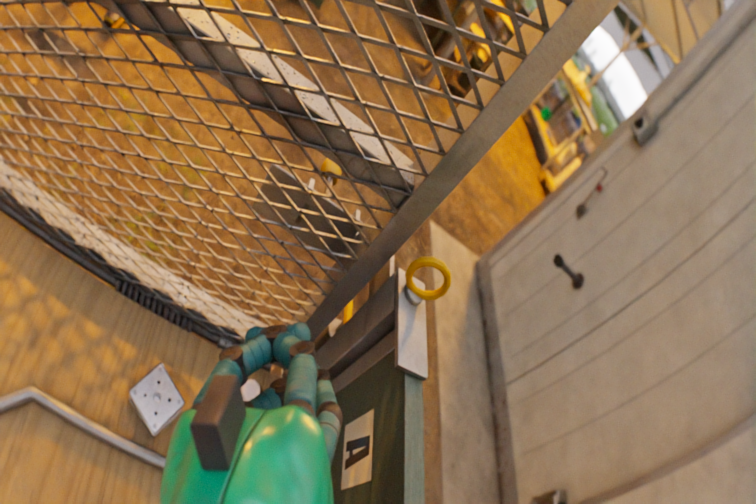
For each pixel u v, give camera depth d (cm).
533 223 193.1
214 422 13.5
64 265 43.6
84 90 110.0
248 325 56.4
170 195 118.6
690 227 112.1
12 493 27.6
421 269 189.8
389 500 30.7
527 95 27.8
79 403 38.2
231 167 141.4
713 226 103.0
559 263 145.5
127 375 44.2
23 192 37.4
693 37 283.0
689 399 94.7
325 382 26.6
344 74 28.0
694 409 91.8
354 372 44.5
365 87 239.4
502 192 313.7
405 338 36.7
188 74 147.1
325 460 17.0
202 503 13.0
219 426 13.6
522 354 171.0
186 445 15.7
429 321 175.7
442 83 28.1
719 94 109.5
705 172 110.6
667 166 128.0
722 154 104.6
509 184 334.4
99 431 37.5
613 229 146.1
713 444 76.8
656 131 136.3
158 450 42.7
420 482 30.9
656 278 120.7
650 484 90.9
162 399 43.5
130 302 48.7
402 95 270.3
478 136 30.6
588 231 158.6
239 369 22.5
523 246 194.6
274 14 25.2
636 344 120.6
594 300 144.6
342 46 246.6
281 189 35.6
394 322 40.4
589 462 121.1
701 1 238.6
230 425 14.7
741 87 99.9
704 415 87.9
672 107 131.2
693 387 94.7
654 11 358.9
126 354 45.3
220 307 54.7
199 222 39.3
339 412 24.1
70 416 35.7
